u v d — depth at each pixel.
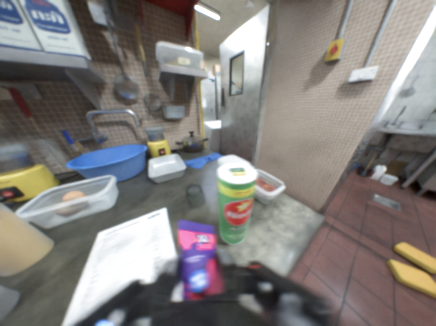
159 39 0.550
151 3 0.480
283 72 1.050
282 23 0.931
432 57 1.300
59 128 0.473
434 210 1.130
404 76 0.542
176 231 0.266
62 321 0.135
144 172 0.531
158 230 0.263
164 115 0.712
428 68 1.342
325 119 0.887
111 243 0.231
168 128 0.757
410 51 0.508
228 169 0.193
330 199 0.999
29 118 0.414
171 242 0.239
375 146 1.930
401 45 0.524
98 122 0.544
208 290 0.091
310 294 0.053
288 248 0.227
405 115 1.586
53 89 0.423
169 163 0.619
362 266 0.732
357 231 0.966
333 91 0.798
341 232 0.966
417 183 1.601
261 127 1.462
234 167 0.199
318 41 0.782
